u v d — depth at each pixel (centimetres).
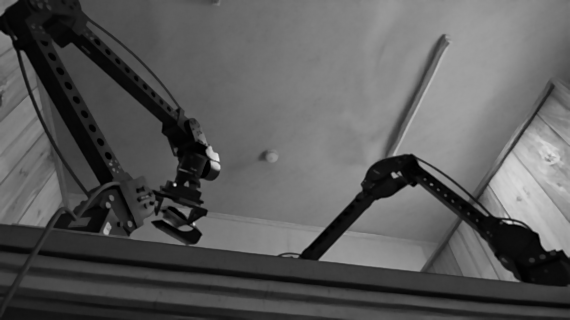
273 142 266.2
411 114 246.5
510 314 51.0
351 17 213.4
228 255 48.9
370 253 311.4
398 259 312.4
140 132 260.3
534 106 144.2
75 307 43.9
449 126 258.9
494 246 74.6
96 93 241.6
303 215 311.8
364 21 214.8
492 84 239.5
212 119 254.2
